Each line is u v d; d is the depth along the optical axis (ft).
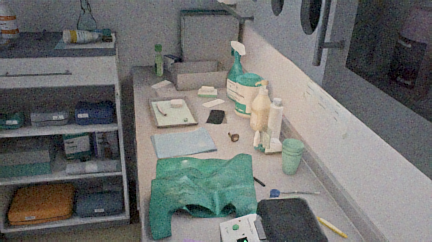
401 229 2.936
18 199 7.235
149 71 6.879
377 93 1.391
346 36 1.568
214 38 6.548
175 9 6.784
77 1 6.377
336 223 3.500
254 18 2.731
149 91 6.059
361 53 1.743
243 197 3.553
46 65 5.642
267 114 4.911
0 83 5.620
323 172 3.986
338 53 1.637
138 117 5.232
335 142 3.834
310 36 1.896
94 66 5.803
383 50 1.761
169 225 3.373
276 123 4.662
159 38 6.963
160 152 4.422
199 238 3.256
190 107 5.513
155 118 5.215
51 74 5.594
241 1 3.019
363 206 3.420
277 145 4.495
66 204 7.165
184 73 6.570
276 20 2.323
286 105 5.017
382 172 3.122
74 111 6.362
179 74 5.973
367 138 3.296
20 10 6.254
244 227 3.019
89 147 7.150
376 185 3.212
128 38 6.842
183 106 5.587
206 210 3.570
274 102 4.586
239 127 5.101
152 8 6.691
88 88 7.083
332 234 3.370
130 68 7.106
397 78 1.593
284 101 5.075
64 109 6.428
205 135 4.763
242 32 6.781
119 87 6.578
